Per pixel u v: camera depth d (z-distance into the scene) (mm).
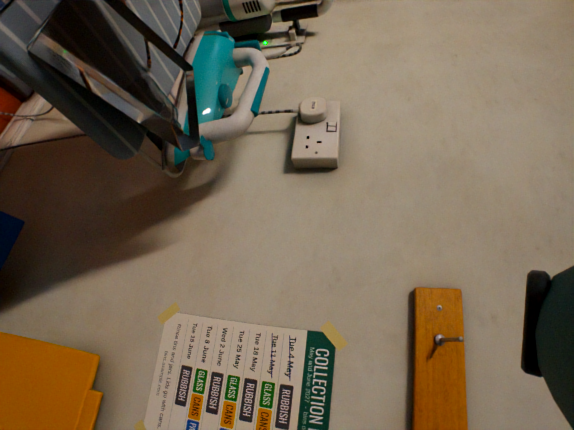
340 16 760
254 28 722
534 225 432
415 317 403
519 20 631
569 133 484
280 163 581
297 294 468
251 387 419
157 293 517
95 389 462
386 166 532
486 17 656
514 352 368
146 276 536
